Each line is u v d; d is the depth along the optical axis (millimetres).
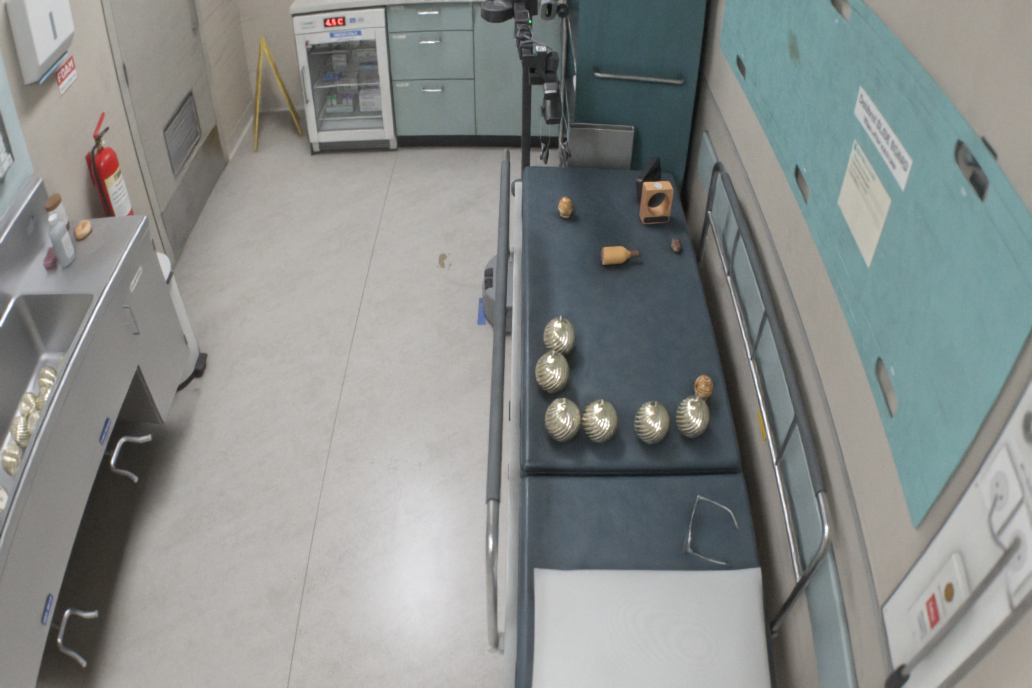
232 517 2411
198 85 3527
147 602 2137
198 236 3571
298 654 2066
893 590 1042
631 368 1883
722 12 2221
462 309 3140
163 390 2309
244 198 3791
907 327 1018
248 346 3003
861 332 1209
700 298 2066
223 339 3035
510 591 1554
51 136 2141
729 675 1178
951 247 864
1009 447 672
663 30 2356
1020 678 582
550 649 1283
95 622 2047
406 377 2877
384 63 3639
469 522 2422
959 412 831
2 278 1794
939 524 905
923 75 912
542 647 1302
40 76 1902
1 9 1651
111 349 1911
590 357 1913
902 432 1019
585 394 1826
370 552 2338
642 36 2380
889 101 1051
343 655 2075
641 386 1840
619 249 2142
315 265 3366
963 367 825
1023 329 660
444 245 3444
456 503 2475
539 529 1562
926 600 834
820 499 1261
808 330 1576
